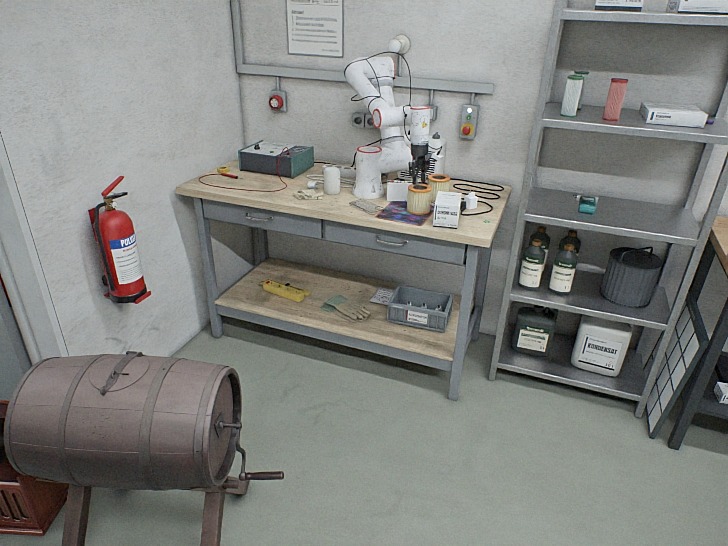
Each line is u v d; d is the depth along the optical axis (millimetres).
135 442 1436
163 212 2556
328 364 2799
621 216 2265
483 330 3082
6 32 1698
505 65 2413
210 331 3039
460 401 2571
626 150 2391
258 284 3027
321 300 2896
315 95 2806
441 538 1926
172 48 2402
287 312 2781
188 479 1487
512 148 2566
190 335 2959
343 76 2680
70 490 1740
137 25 2189
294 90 2836
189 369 1566
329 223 2372
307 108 2856
